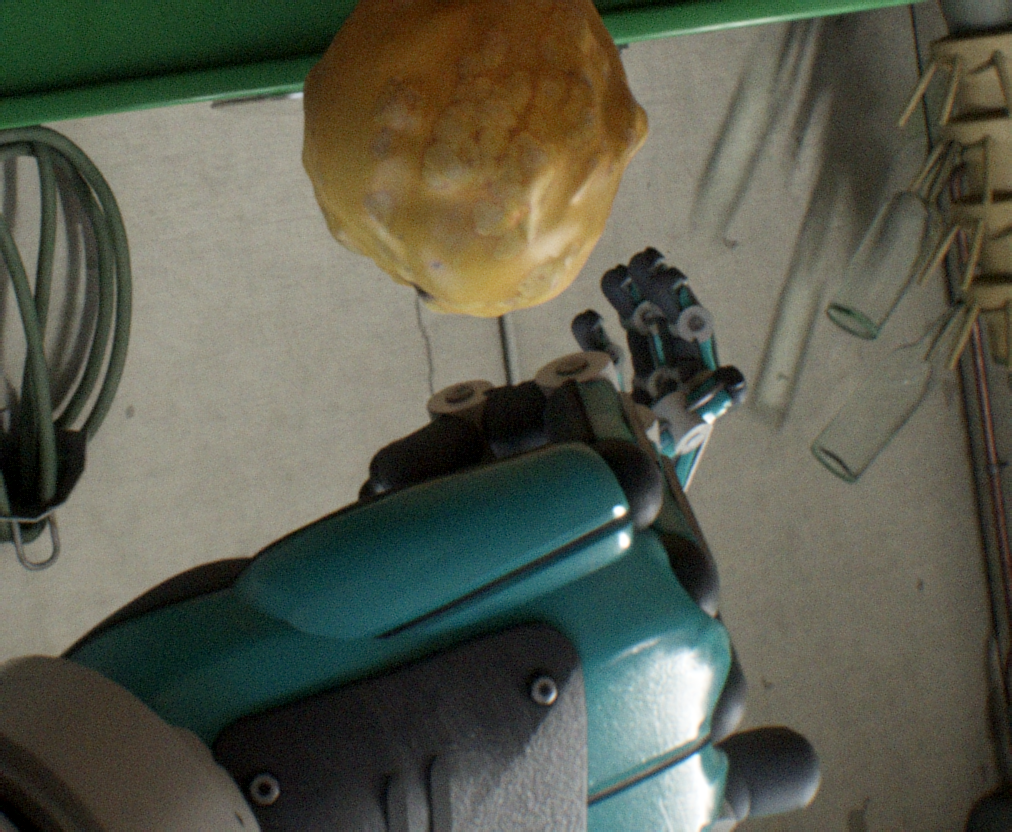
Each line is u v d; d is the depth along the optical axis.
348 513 0.226
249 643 0.215
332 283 2.768
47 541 2.511
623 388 0.615
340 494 2.751
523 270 0.405
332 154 0.408
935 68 2.945
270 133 2.731
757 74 3.238
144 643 0.215
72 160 2.479
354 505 0.228
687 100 3.150
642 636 0.228
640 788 0.233
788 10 0.997
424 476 0.253
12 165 2.521
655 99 3.113
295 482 2.713
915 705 3.334
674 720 0.234
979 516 3.453
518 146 0.398
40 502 2.396
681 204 3.128
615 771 0.230
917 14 3.443
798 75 3.290
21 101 1.038
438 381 2.853
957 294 3.442
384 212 0.404
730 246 3.178
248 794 0.208
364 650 0.218
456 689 0.219
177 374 2.628
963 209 2.926
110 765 0.199
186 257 2.647
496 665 0.221
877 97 3.390
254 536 2.673
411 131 0.401
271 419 2.700
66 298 2.549
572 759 0.225
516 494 0.227
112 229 2.490
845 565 3.270
